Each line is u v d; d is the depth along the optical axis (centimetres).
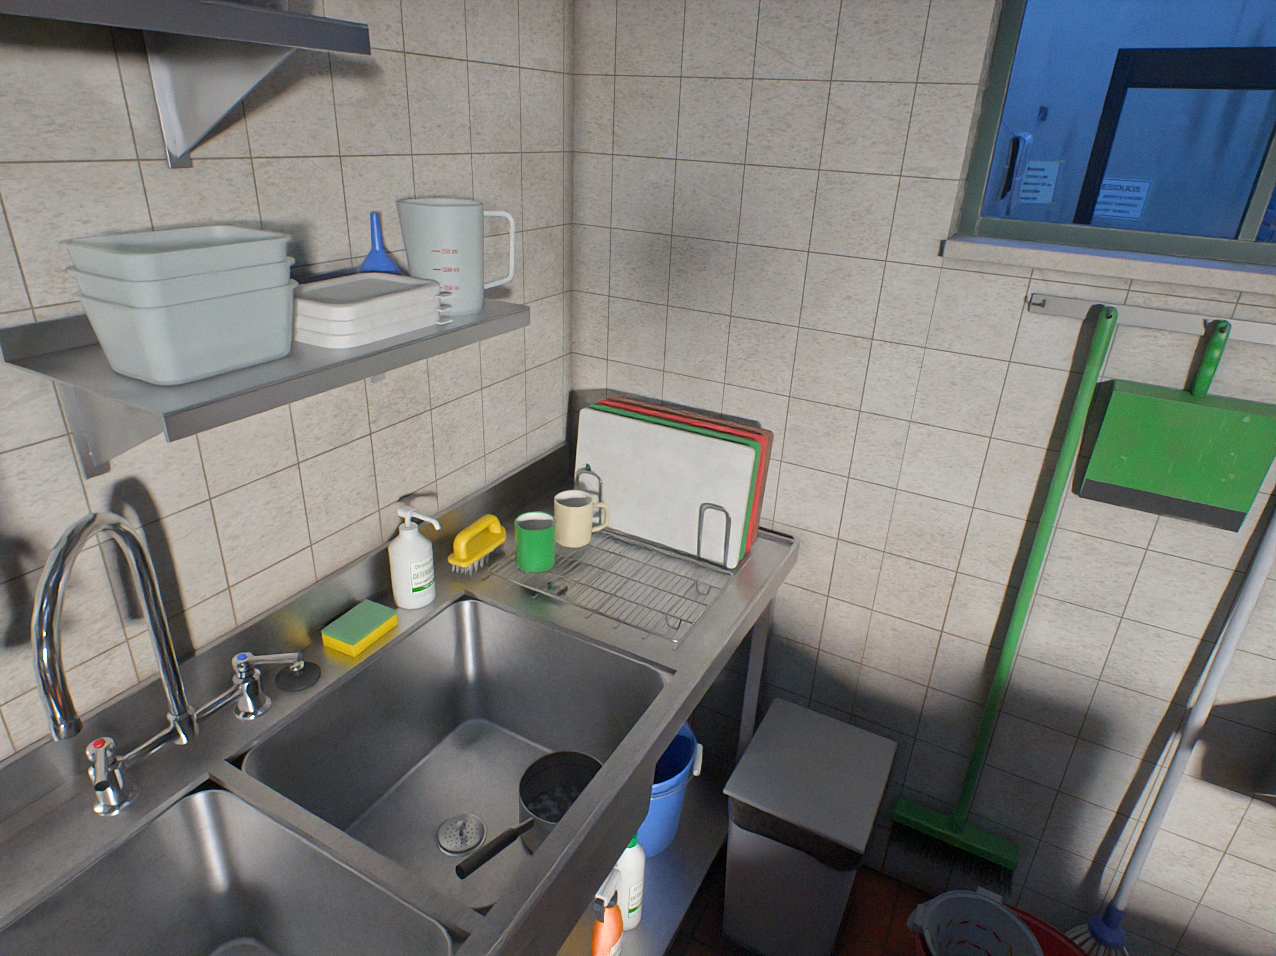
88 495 94.6
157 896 101.6
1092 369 129.9
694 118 151.7
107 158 87.8
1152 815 149.1
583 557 160.1
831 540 169.6
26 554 90.0
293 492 121.9
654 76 152.6
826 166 143.2
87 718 99.6
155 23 63.5
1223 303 122.0
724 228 156.6
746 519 156.9
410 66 122.7
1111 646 148.8
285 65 104.1
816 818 149.0
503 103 143.8
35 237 83.4
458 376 150.6
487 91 139.3
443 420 149.7
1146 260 124.1
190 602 110.4
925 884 190.1
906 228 140.3
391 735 137.0
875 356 151.0
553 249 168.8
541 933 105.7
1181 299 124.4
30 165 81.5
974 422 146.4
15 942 86.7
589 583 151.7
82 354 86.7
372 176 121.2
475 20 132.7
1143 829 151.2
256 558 118.7
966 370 143.9
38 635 73.5
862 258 145.8
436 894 90.2
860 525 165.1
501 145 146.0
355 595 137.4
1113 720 153.6
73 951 92.9
